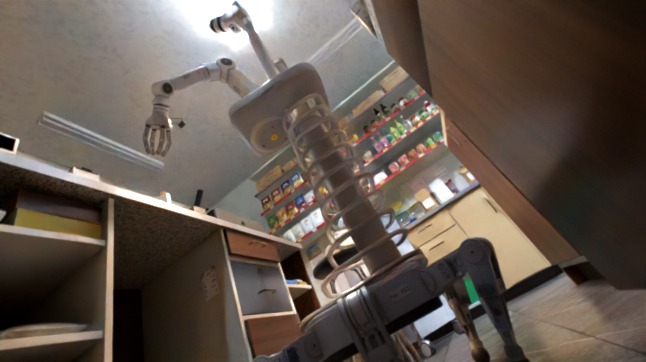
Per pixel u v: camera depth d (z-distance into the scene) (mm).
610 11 165
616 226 279
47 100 2468
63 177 795
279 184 3844
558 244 1093
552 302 1168
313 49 3191
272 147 1239
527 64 254
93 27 2220
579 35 192
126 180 3481
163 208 1056
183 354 1177
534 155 338
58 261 791
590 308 791
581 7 179
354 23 3108
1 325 904
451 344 1555
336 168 883
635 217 248
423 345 1542
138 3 2225
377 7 537
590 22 179
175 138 3318
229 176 4224
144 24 2346
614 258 319
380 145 3217
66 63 2324
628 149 211
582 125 239
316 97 1089
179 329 1234
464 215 2408
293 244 1872
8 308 855
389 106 3559
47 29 2115
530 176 380
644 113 183
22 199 724
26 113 2476
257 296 1281
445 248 2393
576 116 239
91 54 2349
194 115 3192
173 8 2346
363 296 507
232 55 2854
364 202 862
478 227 2328
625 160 220
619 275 331
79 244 775
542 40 223
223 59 1382
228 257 1257
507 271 2138
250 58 2958
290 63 3204
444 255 2379
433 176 3055
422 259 719
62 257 785
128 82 2635
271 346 1140
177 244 1281
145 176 3558
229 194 4512
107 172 3279
